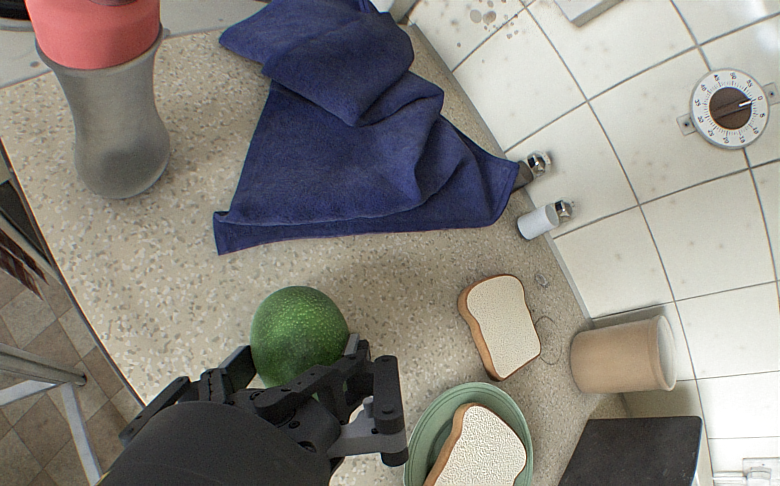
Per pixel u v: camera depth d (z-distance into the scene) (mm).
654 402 581
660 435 403
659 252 408
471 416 313
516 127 396
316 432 112
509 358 377
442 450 297
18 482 367
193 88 162
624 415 626
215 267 191
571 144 375
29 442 409
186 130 165
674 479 339
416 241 320
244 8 186
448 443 298
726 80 208
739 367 434
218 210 191
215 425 74
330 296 254
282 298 179
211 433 71
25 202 84
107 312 136
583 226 450
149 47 68
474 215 374
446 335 335
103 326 134
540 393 434
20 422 394
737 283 365
